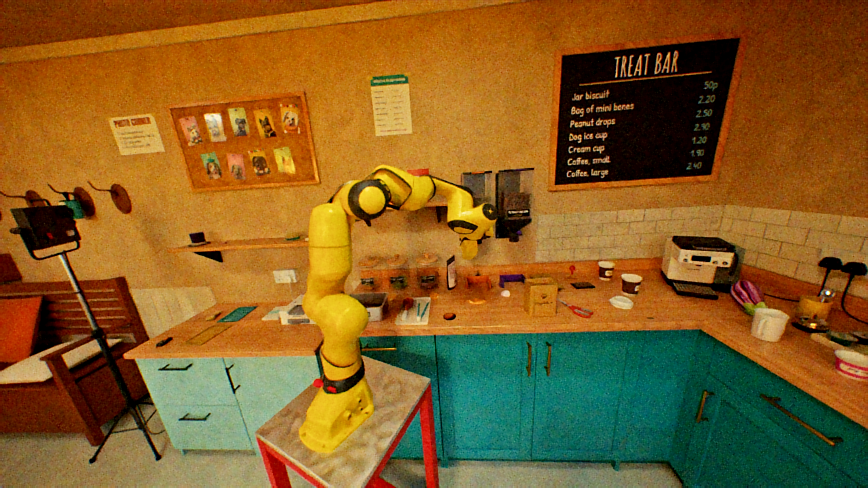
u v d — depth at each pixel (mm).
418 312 1176
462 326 1074
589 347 1099
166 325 1870
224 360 1281
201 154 1512
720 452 985
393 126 1417
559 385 1160
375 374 919
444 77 1339
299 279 1702
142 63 1412
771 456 824
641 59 1254
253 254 1679
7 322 1723
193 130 1478
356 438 692
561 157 1394
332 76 1370
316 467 627
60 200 1662
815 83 1053
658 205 1442
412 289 1472
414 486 1284
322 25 1298
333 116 1423
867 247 938
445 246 1584
